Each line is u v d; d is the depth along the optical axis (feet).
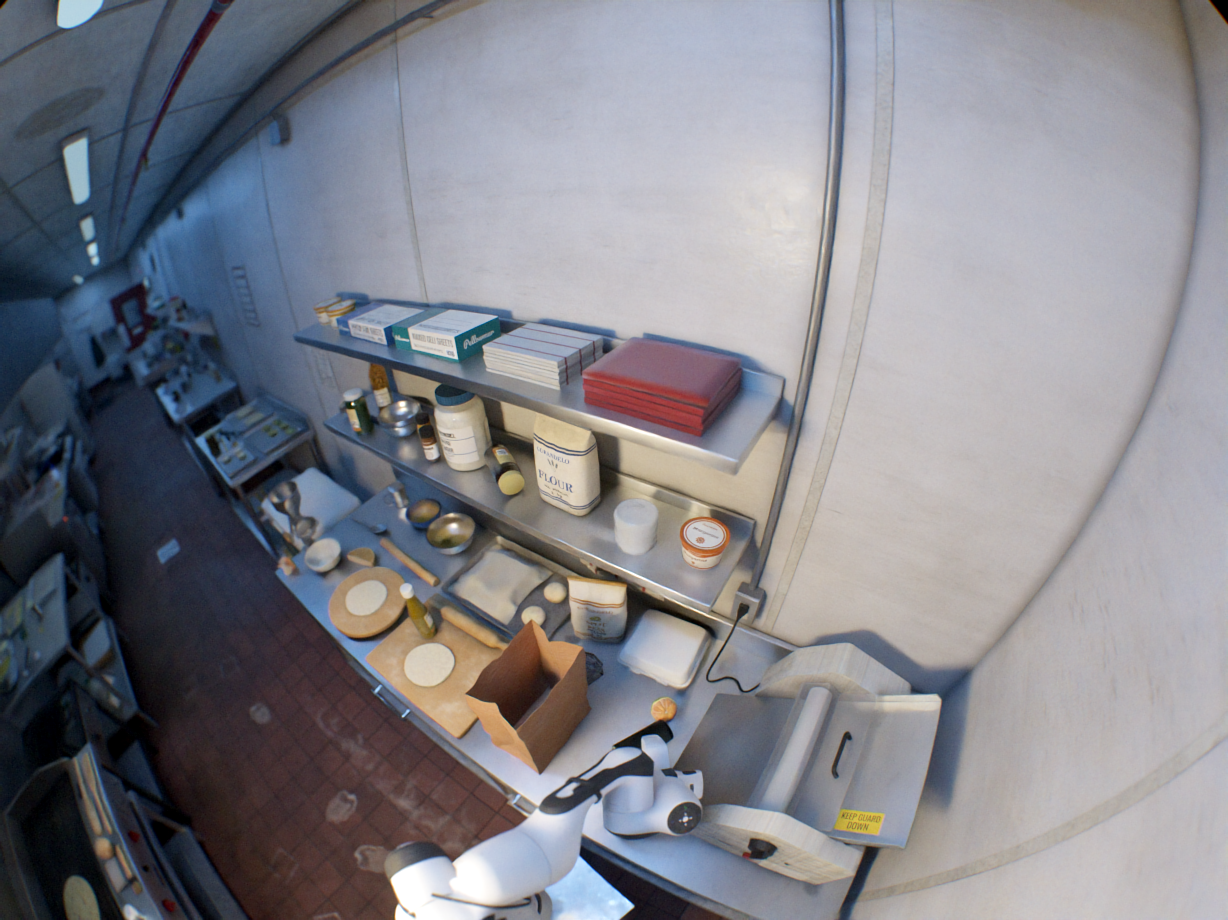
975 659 3.129
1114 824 0.715
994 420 2.244
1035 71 1.002
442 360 3.654
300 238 5.217
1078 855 0.810
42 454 8.631
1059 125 1.109
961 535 2.743
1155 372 1.372
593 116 2.547
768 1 1.561
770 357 2.937
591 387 2.879
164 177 6.389
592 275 3.315
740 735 3.615
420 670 4.391
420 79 2.917
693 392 2.584
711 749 3.640
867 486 3.018
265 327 7.575
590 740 3.935
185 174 6.847
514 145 2.959
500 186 3.244
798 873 2.577
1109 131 0.905
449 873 1.622
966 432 2.398
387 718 6.783
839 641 3.943
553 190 3.046
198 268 8.956
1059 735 1.508
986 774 2.069
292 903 3.915
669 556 3.648
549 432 3.749
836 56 1.566
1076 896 0.637
